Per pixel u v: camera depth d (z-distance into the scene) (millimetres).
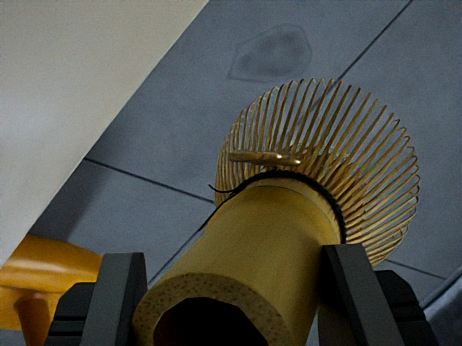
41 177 332
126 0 280
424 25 1501
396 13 1434
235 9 1248
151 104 1333
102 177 1421
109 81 308
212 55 1308
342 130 1655
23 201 339
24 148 314
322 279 114
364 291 99
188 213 1634
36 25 269
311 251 112
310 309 101
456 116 1832
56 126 313
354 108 1613
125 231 1582
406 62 1570
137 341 94
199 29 1248
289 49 1382
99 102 314
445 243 2411
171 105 1358
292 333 88
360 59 1495
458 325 2640
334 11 1355
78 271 969
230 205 126
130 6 283
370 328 90
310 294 102
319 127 155
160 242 1670
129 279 104
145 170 1462
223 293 88
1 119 296
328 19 1365
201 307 114
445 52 1605
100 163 1392
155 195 1535
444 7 1484
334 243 125
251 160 127
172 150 1453
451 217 2277
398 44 1511
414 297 104
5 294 1508
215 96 1391
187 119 1405
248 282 88
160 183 1516
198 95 1369
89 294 107
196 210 1639
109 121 326
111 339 89
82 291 108
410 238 2249
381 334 89
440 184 2071
